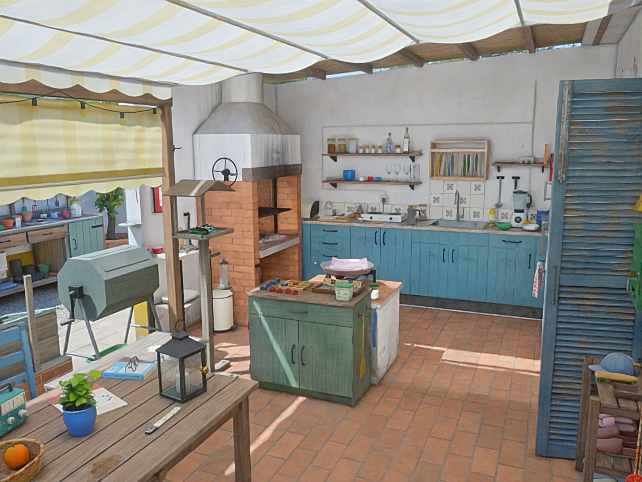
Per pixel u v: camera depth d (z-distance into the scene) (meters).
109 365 2.622
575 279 2.914
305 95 6.648
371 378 4.071
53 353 3.549
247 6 2.091
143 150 3.894
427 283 5.834
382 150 6.383
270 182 6.145
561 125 2.797
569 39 5.438
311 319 3.717
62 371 3.526
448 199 6.167
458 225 6.056
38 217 7.004
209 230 3.948
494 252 5.507
